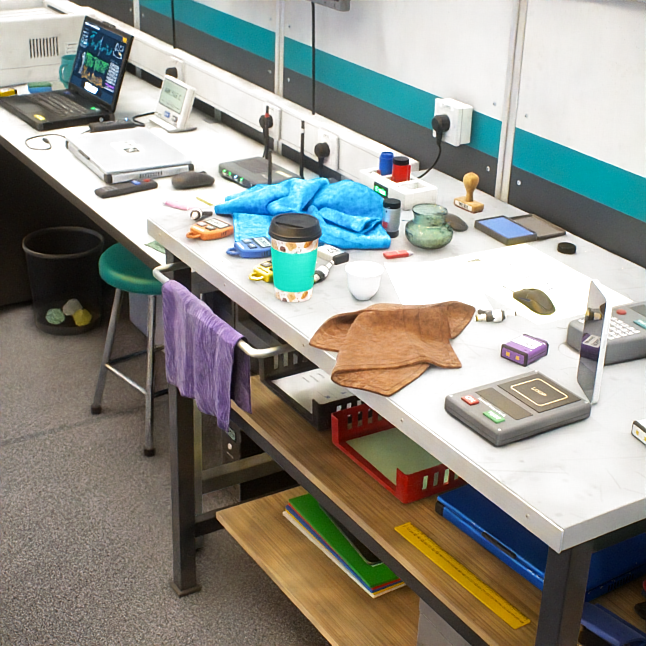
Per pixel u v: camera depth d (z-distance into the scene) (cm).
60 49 384.5
